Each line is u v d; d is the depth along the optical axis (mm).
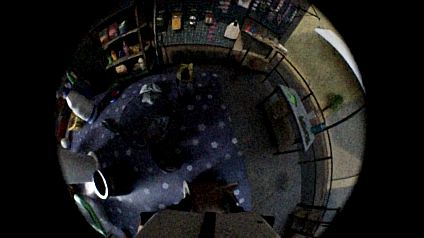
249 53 1347
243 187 193
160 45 866
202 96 270
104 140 144
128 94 218
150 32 609
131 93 222
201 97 268
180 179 175
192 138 217
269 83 1813
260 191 860
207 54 1310
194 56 1298
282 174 1005
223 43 1089
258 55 1385
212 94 281
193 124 231
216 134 234
